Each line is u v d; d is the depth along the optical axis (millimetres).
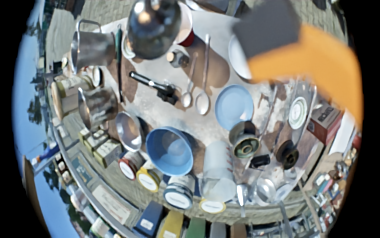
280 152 274
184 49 281
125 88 371
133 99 373
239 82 267
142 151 439
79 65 214
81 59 211
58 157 213
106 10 1089
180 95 321
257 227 1633
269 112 237
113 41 321
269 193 283
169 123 358
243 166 332
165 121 360
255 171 325
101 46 272
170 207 1977
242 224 1615
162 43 58
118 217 1955
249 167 302
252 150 259
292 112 227
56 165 188
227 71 268
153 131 308
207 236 1599
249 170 330
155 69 319
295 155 229
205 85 295
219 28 241
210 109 309
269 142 284
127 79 358
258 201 257
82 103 309
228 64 263
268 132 277
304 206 1080
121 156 514
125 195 2637
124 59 339
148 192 2011
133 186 2154
